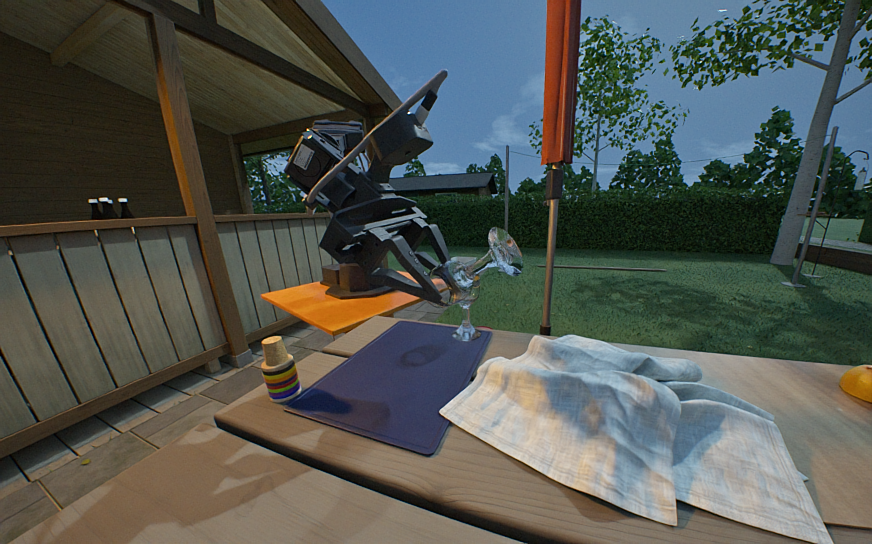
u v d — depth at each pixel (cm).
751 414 20.5
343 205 27.4
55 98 198.9
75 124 213.0
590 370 26.5
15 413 83.5
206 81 236.7
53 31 170.8
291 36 188.5
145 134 261.5
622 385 21.6
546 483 19.0
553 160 110.0
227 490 18.4
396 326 46.3
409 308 265.2
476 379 30.8
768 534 14.5
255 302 174.6
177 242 132.5
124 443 104.7
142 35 182.9
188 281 138.3
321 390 29.5
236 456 21.3
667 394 20.7
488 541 15.5
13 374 83.7
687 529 15.4
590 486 17.5
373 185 25.9
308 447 22.3
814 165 375.9
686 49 459.1
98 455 97.8
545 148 112.9
